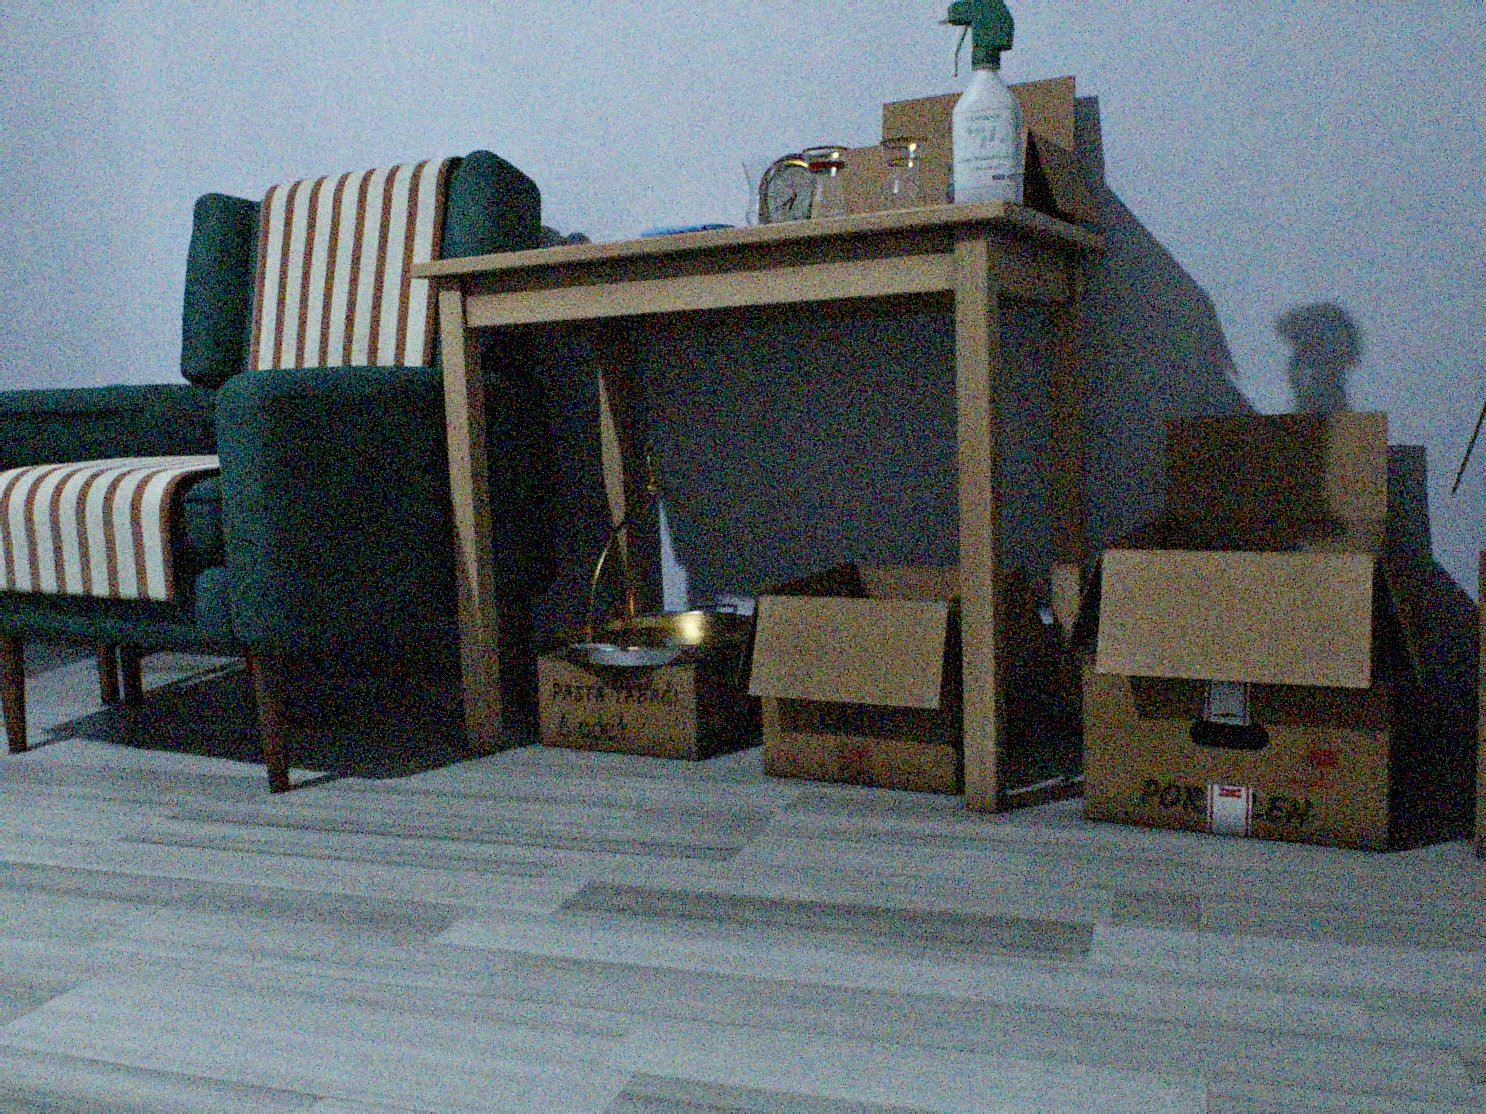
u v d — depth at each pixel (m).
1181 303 1.959
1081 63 1.987
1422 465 1.832
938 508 2.174
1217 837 1.541
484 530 2.026
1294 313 1.887
